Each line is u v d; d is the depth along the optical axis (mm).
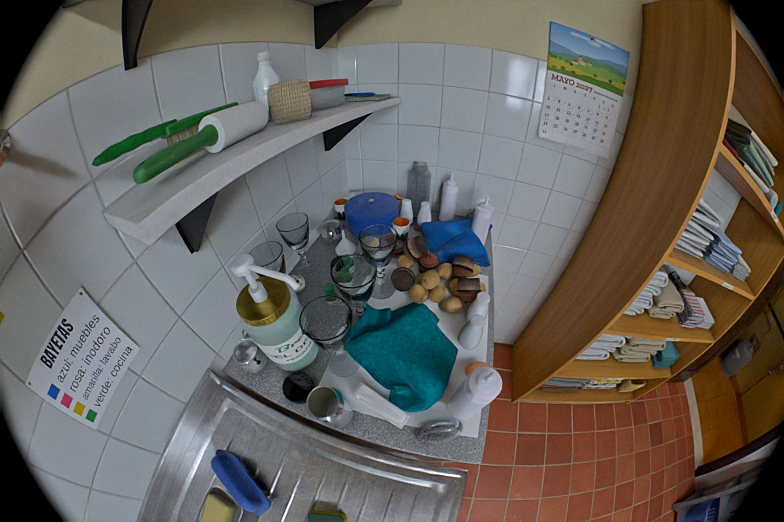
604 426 902
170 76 187
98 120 101
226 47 258
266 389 428
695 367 722
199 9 152
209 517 164
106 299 173
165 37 133
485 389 295
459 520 678
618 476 606
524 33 429
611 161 583
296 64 467
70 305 103
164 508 141
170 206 133
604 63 378
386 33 542
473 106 652
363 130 809
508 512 668
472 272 628
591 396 1015
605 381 979
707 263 326
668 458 489
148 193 154
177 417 291
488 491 784
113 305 186
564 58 432
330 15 426
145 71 138
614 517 395
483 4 401
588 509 526
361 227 790
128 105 141
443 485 305
